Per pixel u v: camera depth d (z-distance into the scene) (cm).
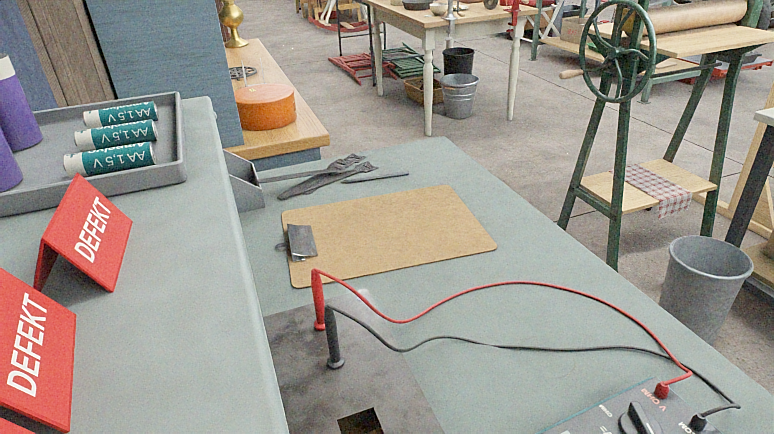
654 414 47.8
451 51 419.2
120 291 21.3
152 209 27.3
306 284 71.9
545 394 54.4
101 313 20.2
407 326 64.2
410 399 47.8
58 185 27.3
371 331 46.8
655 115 360.3
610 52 178.1
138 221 26.2
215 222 25.8
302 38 633.7
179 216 26.5
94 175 30.6
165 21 107.4
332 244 80.2
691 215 246.6
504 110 382.6
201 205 27.4
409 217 86.2
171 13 107.1
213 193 28.5
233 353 18.0
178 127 33.9
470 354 59.8
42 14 72.0
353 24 677.5
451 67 404.8
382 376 50.3
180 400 16.4
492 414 52.6
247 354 17.9
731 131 330.5
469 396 54.7
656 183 215.6
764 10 368.5
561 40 481.2
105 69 108.8
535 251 76.7
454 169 101.7
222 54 114.5
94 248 21.8
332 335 49.1
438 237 80.6
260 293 71.1
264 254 79.2
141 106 37.1
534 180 284.7
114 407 16.2
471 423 51.8
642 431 45.1
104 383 17.1
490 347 60.6
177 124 34.4
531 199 266.7
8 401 14.3
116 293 21.2
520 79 447.4
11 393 14.5
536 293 68.5
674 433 46.0
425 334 62.9
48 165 32.1
